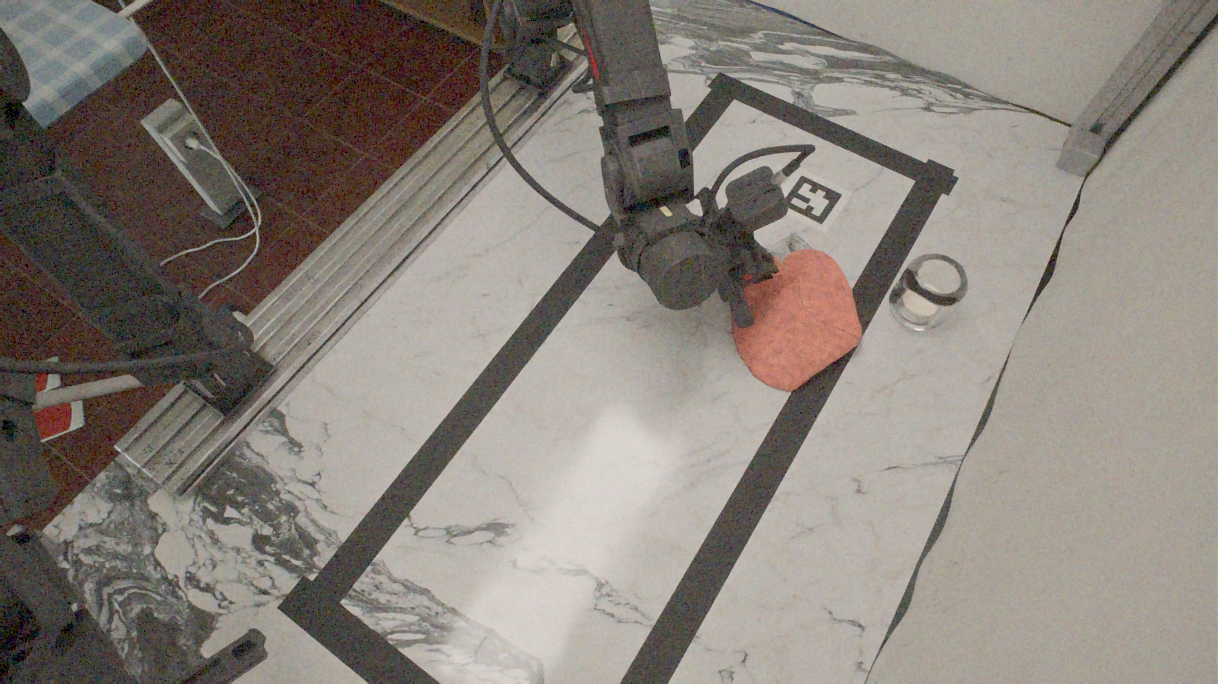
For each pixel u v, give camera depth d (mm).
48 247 487
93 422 1519
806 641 617
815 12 989
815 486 683
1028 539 458
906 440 704
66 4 823
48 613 314
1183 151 587
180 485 667
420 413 728
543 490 687
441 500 684
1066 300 655
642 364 750
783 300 750
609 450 705
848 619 625
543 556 656
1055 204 842
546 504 680
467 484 691
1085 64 839
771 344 742
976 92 934
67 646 328
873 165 877
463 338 770
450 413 727
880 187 860
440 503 682
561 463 699
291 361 726
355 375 751
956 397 725
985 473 615
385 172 1845
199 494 691
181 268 1711
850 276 798
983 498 596
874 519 667
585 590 641
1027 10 827
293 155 1881
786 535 661
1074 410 497
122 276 523
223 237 1753
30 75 765
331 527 673
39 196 459
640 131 557
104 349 1606
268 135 1918
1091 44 818
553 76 912
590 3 523
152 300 544
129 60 802
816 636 619
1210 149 514
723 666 609
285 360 733
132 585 651
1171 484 337
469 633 626
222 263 1715
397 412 729
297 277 777
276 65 2052
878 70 958
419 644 622
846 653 612
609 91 537
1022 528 473
